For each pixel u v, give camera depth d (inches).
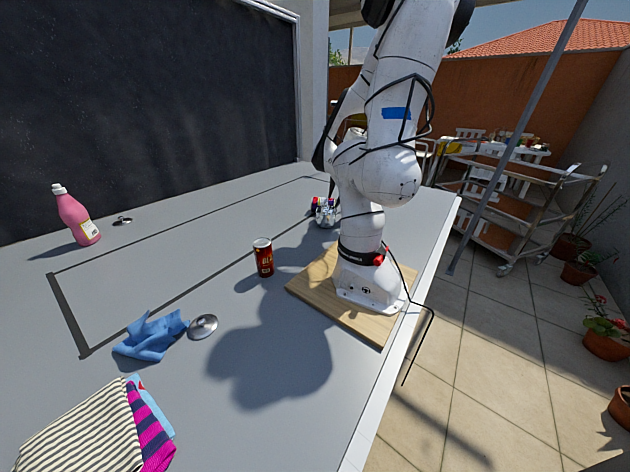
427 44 13.48
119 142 36.82
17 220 30.72
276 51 55.71
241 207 42.63
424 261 29.46
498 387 42.91
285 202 45.09
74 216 28.72
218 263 28.24
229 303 22.83
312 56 70.53
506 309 59.15
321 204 39.44
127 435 12.86
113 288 24.26
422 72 14.14
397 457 34.21
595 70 121.54
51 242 31.43
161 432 13.35
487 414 39.17
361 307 22.02
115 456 12.20
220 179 54.19
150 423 13.68
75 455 12.25
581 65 123.57
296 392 16.06
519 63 136.74
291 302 23.10
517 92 142.32
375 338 19.19
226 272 26.83
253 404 15.38
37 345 18.64
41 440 12.65
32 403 15.16
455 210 43.73
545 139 143.59
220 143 51.06
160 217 38.49
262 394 15.90
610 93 110.02
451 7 13.21
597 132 108.06
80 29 30.06
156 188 43.57
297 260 29.09
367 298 22.50
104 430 13.16
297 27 56.40
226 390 16.07
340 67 200.86
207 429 14.17
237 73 49.37
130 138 37.91
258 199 46.13
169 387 16.16
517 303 61.00
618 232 70.53
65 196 28.08
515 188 139.71
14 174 29.22
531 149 110.40
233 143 53.76
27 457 12.17
